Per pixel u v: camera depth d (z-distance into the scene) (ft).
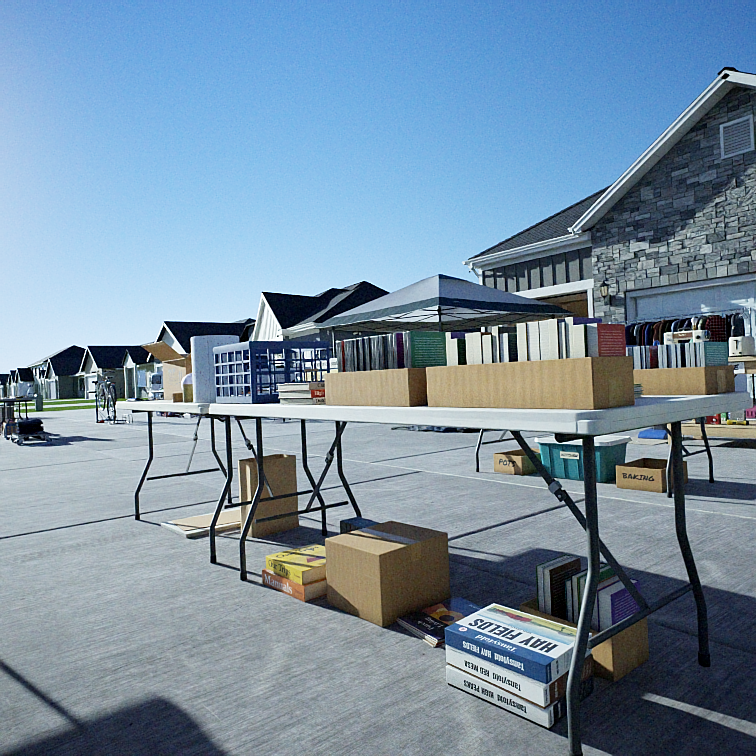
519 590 7.092
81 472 19.116
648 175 42.598
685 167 40.502
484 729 4.359
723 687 4.777
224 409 7.657
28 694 5.164
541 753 4.056
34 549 9.950
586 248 47.171
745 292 38.857
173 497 14.069
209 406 8.367
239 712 4.731
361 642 5.887
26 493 15.570
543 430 3.730
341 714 4.638
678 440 4.913
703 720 4.348
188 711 4.779
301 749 4.220
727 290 39.711
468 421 4.239
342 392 5.669
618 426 3.571
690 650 5.418
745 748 4.012
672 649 5.452
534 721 4.386
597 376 3.592
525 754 4.053
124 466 20.120
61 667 5.643
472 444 21.897
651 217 42.537
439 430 26.935
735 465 14.962
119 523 11.596
